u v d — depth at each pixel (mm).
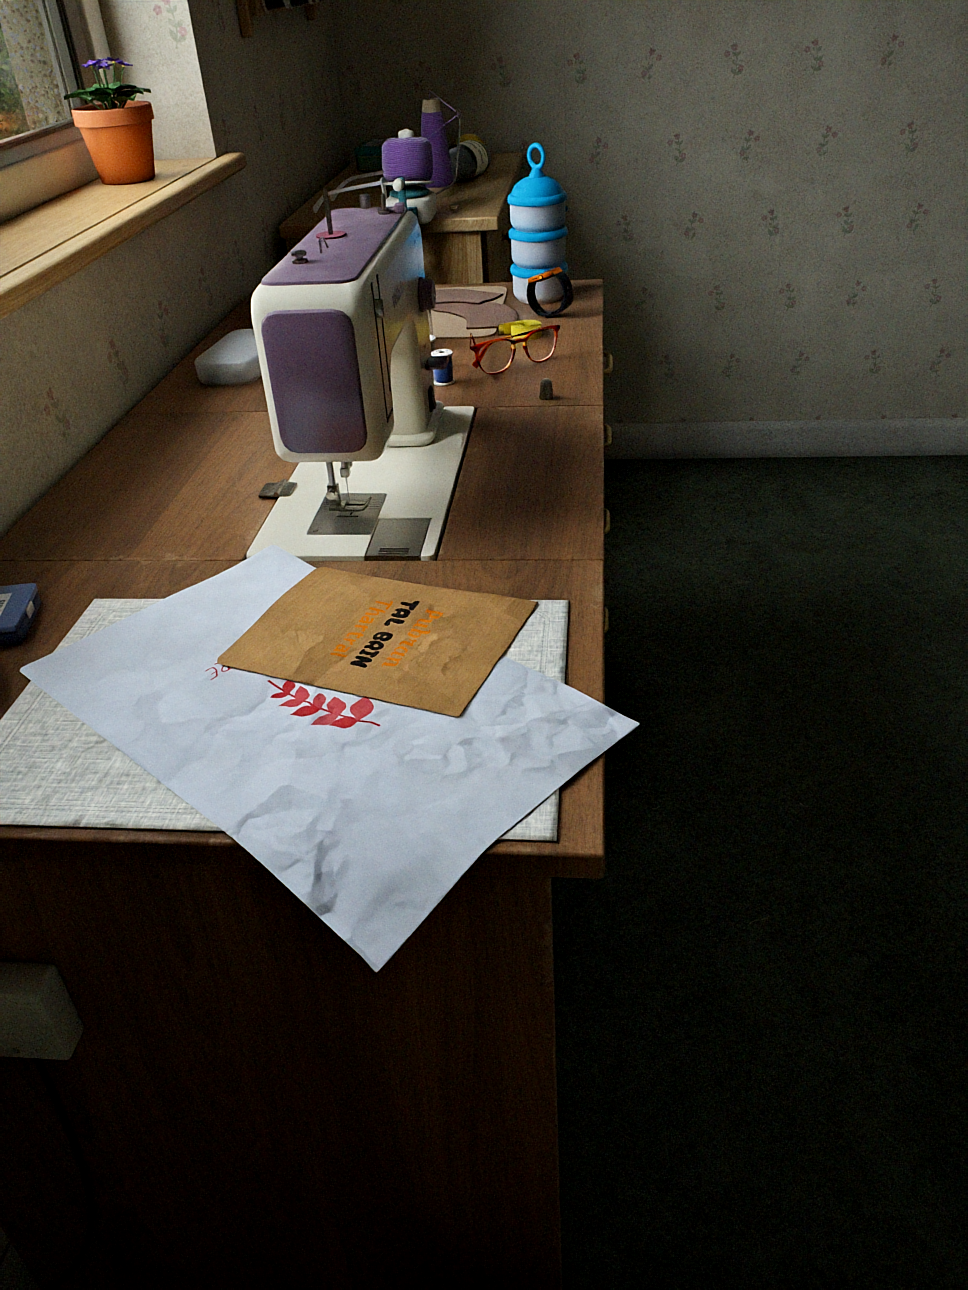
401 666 787
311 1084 809
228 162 1597
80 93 1407
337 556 942
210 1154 886
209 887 686
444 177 1998
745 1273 1101
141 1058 812
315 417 895
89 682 795
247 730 733
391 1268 974
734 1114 1250
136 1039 797
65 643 845
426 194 1831
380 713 741
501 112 2407
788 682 1963
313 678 778
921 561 2307
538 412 1212
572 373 1316
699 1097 1271
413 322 1070
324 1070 796
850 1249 1115
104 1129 880
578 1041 1346
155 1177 918
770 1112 1249
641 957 1451
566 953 1464
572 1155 1219
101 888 698
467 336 1460
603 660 786
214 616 865
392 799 662
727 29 2269
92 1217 914
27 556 982
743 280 2568
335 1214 925
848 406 2725
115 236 1222
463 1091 794
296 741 720
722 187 2452
